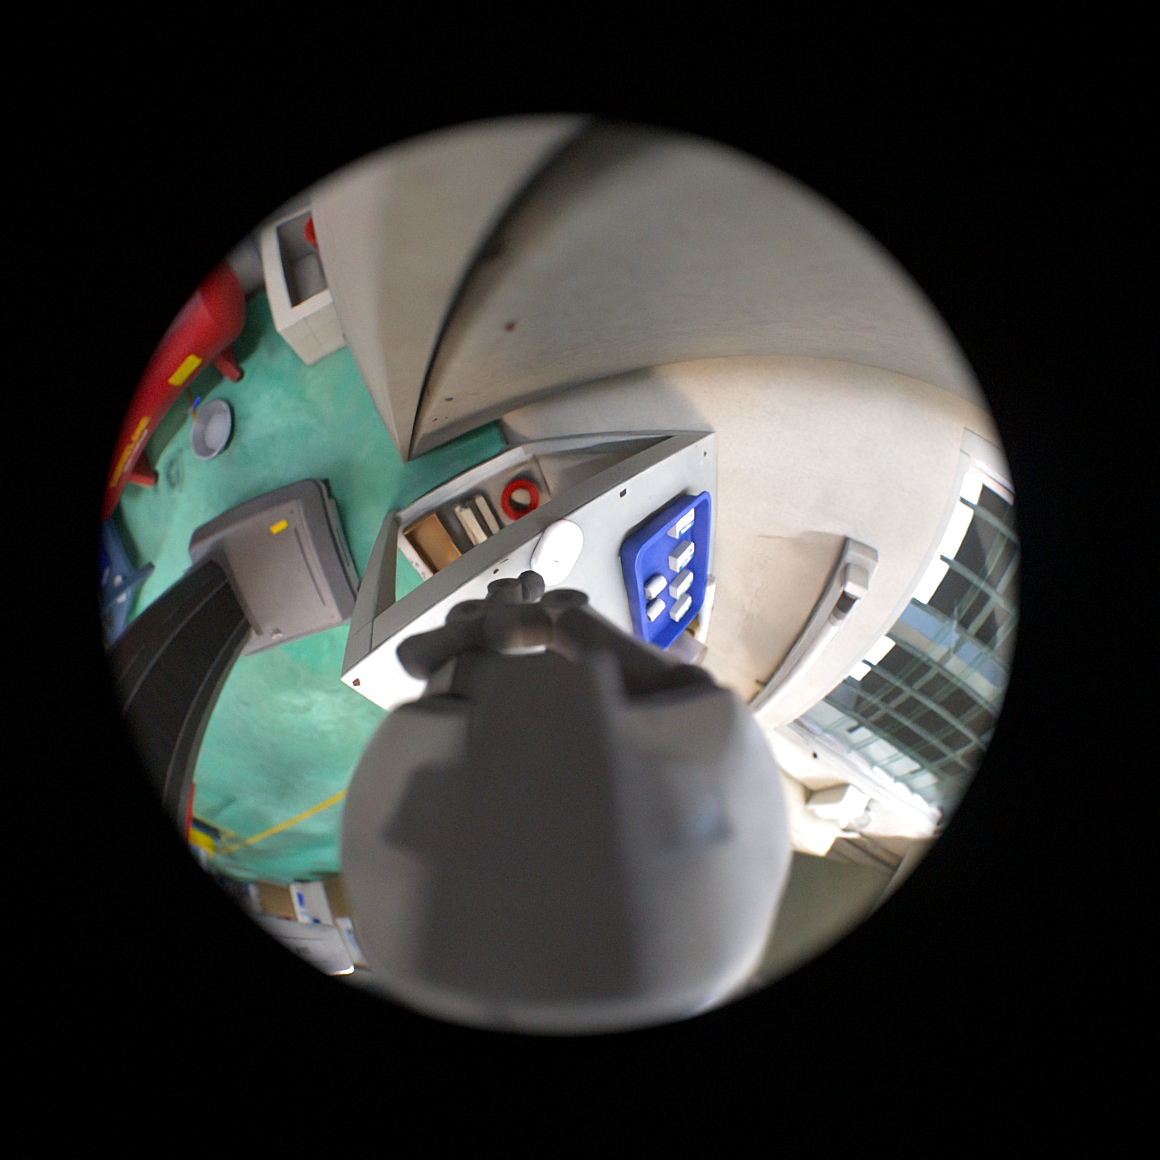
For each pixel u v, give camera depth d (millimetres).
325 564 517
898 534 123
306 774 759
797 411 181
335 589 556
